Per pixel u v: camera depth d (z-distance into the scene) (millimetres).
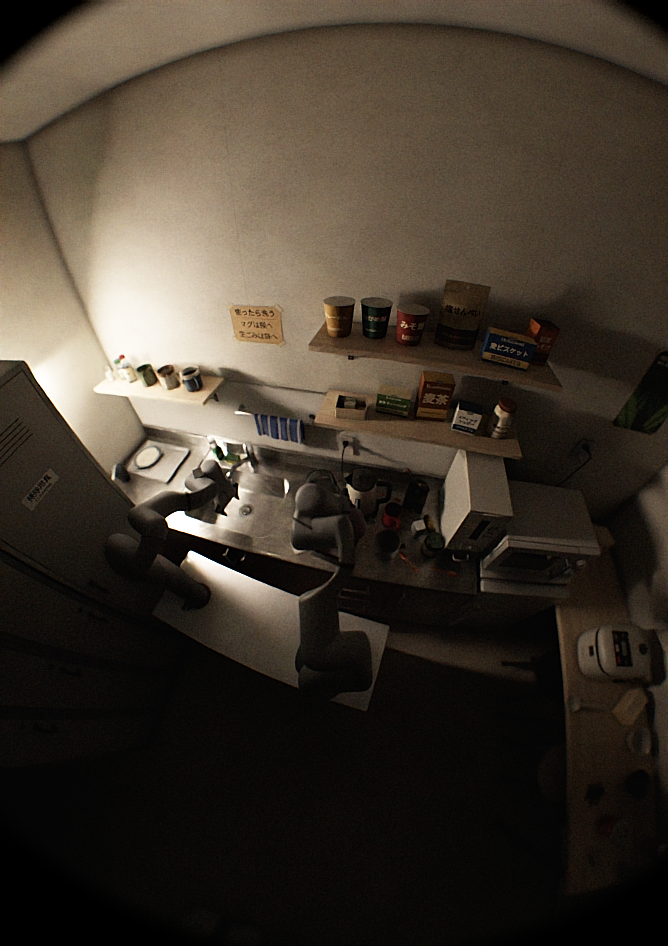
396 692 1416
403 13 280
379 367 1043
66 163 561
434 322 878
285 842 806
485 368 751
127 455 1507
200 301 956
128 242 796
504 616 1337
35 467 618
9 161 460
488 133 467
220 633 1050
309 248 775
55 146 508
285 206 689
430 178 580
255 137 549
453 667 1510
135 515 732
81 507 800
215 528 1246
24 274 703
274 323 983
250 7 247
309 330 984
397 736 1238
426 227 676
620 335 731
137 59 324
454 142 502
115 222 739
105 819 697
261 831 835
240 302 941
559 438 1091
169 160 592
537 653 1527
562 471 1220
